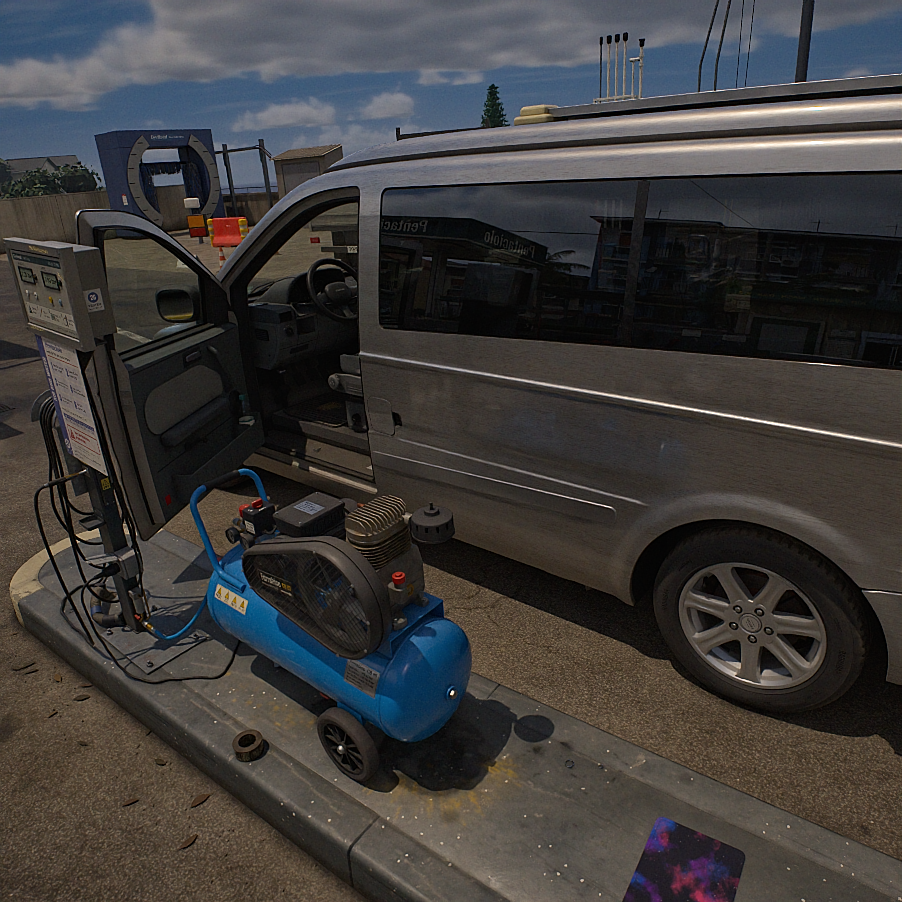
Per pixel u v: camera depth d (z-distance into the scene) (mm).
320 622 1778
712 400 1943
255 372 3634
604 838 1695
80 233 2309
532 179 2174
